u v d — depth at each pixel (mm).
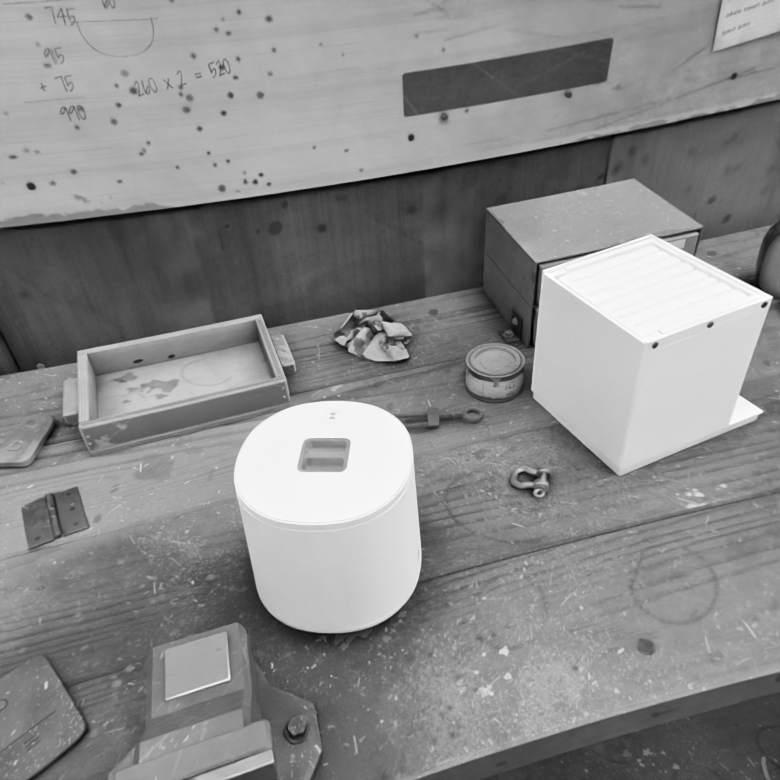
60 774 653
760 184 1332
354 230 1158
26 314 1100
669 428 867
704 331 789
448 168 1141
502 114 1091
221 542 833
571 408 923
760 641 714
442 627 733
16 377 1099
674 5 1075
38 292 1085
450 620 739
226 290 1159
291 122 1013
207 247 1109
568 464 903
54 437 990
